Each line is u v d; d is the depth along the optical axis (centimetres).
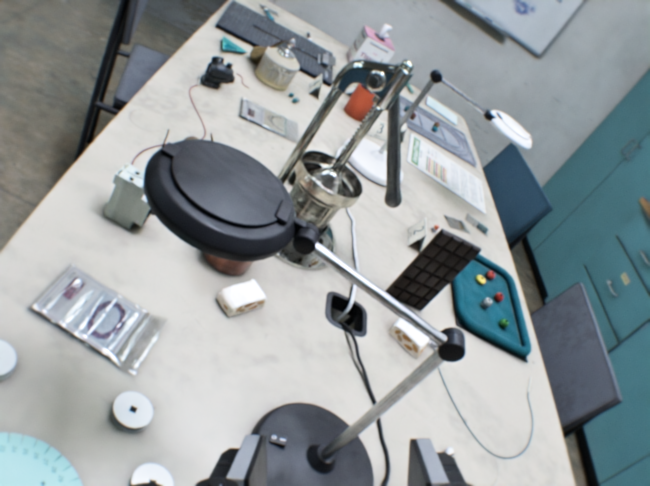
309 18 300.6
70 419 53.8
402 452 75.0
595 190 298.5
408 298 99.8
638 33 285.2
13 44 217.4
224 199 41.4
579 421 109.0
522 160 185.5
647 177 262.2
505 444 87.6
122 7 130.7
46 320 60.2
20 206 161.9
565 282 280.5
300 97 141.3
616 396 103.8
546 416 99.5
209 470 58.4
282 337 78.7
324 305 88.5
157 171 40.4
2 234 151.2
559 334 129.4
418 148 159.5
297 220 45.4
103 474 51.7
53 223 70.4
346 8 295.3
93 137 203.6
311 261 91.9
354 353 84.3
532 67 306.8
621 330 230.0
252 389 69.5
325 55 168.1
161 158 41.6
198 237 38.9
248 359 72.6
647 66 296.9
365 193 122.5
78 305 63.3
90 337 61.4
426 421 81.9
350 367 81.7
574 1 278.0
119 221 76.6
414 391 85.3
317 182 88.2
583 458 224.5
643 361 210.9
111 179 82.5
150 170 40.9
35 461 47.9
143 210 74.7
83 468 51.0
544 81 311.4
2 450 46.8
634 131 285.5
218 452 60.6
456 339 48.7
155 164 41.1
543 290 315.9
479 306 112.9
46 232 68.8
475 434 85.5
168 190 39.4
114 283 69.3
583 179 313.1
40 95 203.7
